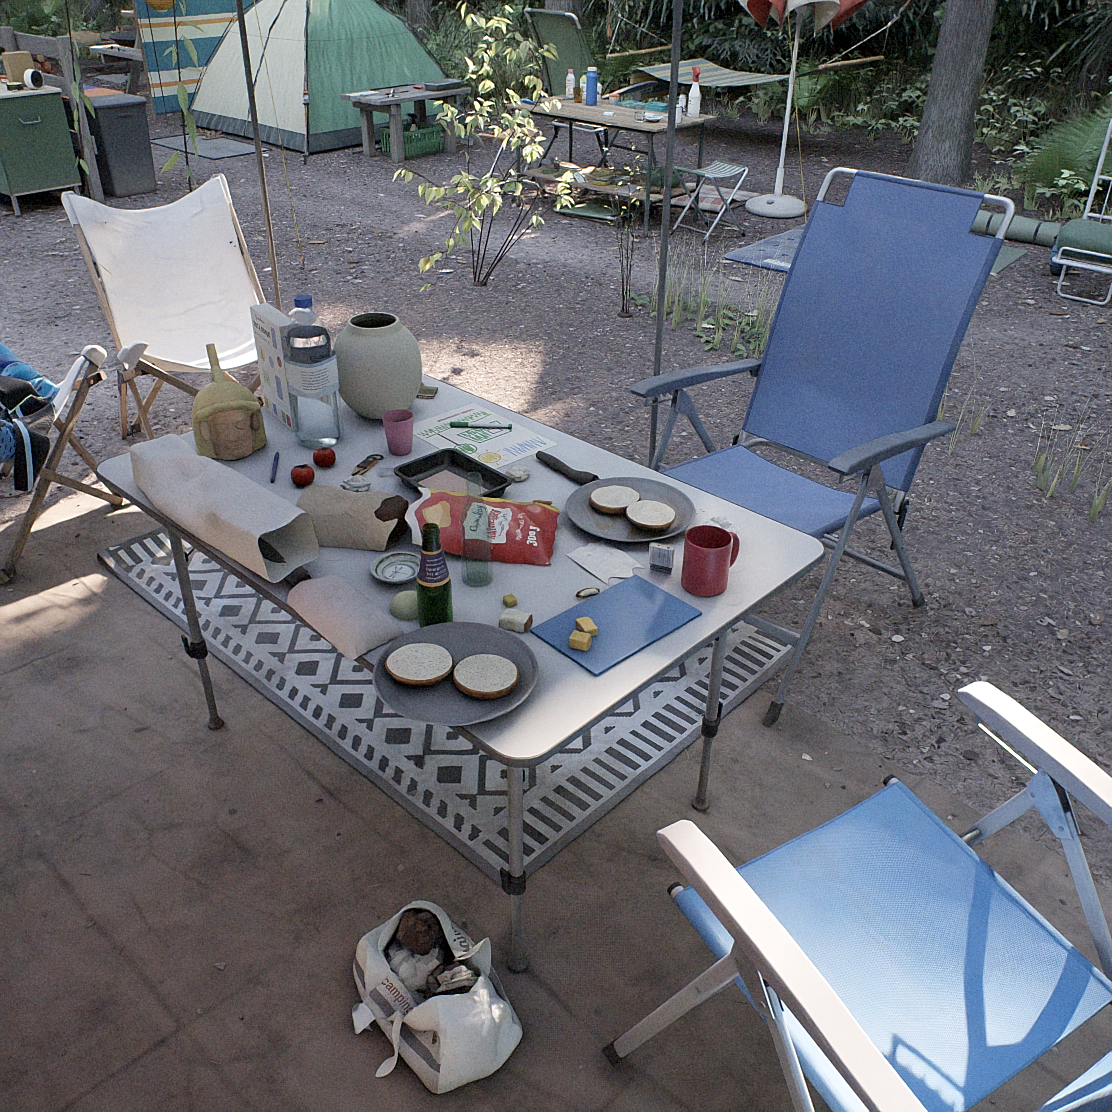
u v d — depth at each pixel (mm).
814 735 2507
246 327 3732
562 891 2104
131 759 2411
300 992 1904
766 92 9554
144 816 2266
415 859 2170
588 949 1989
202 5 9153
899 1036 1418
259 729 2507
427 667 1562
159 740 2469
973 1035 1422
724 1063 1796
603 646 1654
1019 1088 1761
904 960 1521
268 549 1847
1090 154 7075
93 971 1936
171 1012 1867
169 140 8561
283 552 1841
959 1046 1407
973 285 2496
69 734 2481
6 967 1943
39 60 11212
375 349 2256
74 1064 1783
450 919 2045
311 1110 1719
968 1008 1458
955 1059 1391
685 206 6821
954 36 7027
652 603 1757
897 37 10146
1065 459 3552
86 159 6626
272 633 2825
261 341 2306
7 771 2378
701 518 2014
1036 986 1477
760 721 2548
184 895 2088
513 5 11074
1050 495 3545
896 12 8707
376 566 1827
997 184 7074
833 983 1474
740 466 2829
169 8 8544
